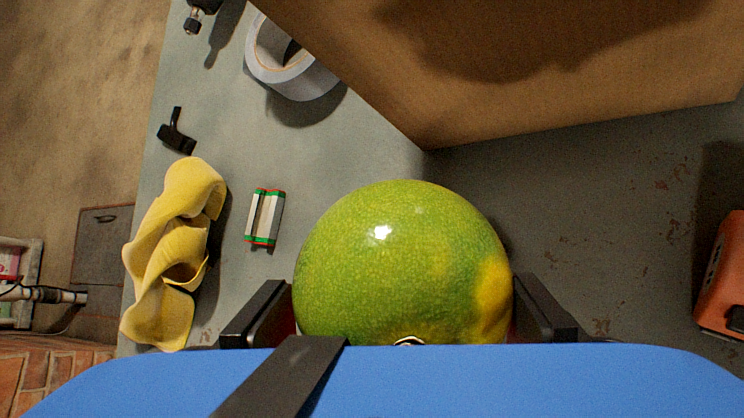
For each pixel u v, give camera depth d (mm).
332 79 477
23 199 2482
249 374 63
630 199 336
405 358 65
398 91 310
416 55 268
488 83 300
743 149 307
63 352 1449
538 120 355
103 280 1971
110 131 2189
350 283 111
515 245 366
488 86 303
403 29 245
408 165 426
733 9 221
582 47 259
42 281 2211
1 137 2794
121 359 69
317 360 63
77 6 2697
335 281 113
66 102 2477
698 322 275
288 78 457
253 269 482
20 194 2512
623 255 330
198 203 479
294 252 463
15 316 2139
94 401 58
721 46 251
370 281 109
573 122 357
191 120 580
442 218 115
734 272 239
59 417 55
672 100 317
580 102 325
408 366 62
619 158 345
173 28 645
